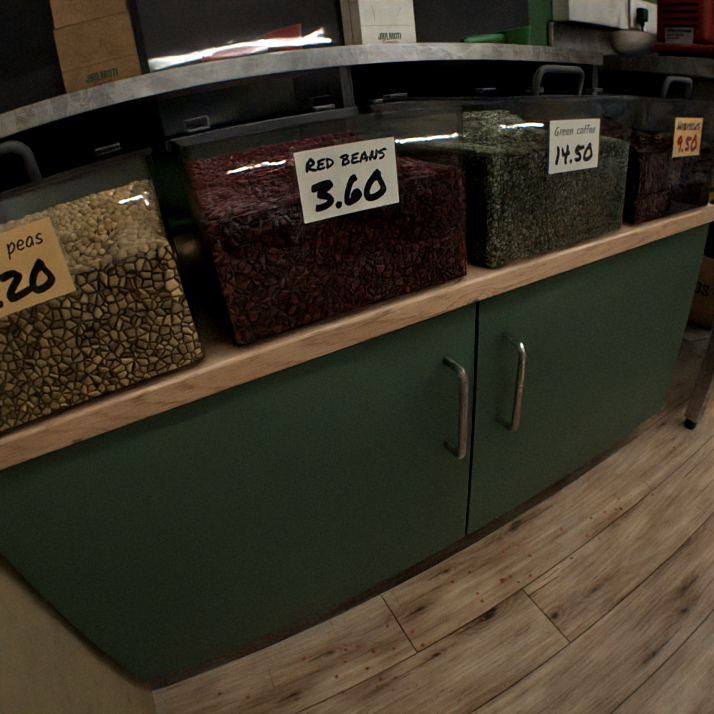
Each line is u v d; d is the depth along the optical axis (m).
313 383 0.476
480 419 0.639
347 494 0.580
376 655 0.694
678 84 0.800
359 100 0.870
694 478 0.906
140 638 0.531
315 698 0.635
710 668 0.556
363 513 0.613
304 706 0.624
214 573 0.536
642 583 0.725
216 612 0.573
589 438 0.844
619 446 1.033
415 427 0.581
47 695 0.360
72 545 0.422
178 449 0.435
